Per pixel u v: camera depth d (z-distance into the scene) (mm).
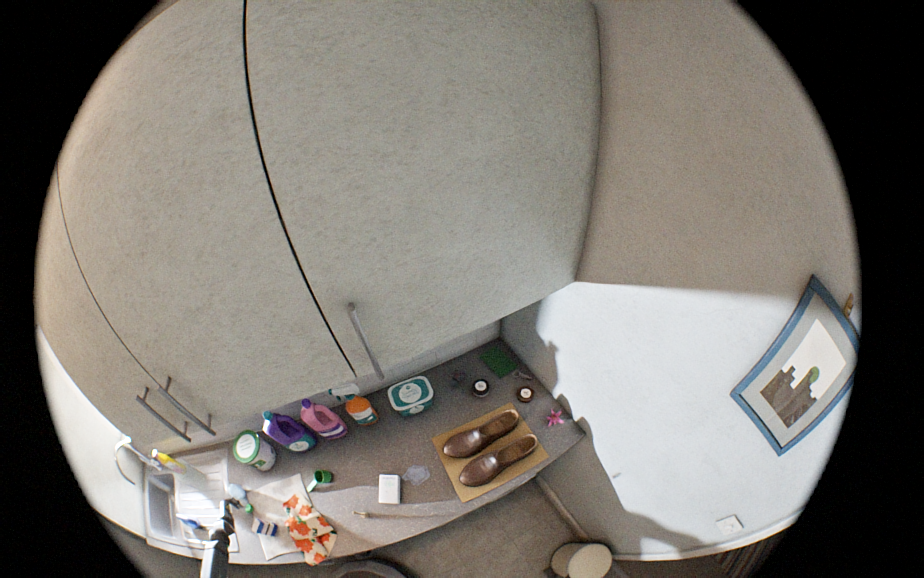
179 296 216
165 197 151
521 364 1064
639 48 203
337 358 413
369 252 338
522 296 560
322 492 655
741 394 229
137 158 96
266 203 235
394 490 658
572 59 273
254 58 127
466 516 1194
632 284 476
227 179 193
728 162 183
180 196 164
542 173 393
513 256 474
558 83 297
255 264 264
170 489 511
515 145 341
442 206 350
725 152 180
